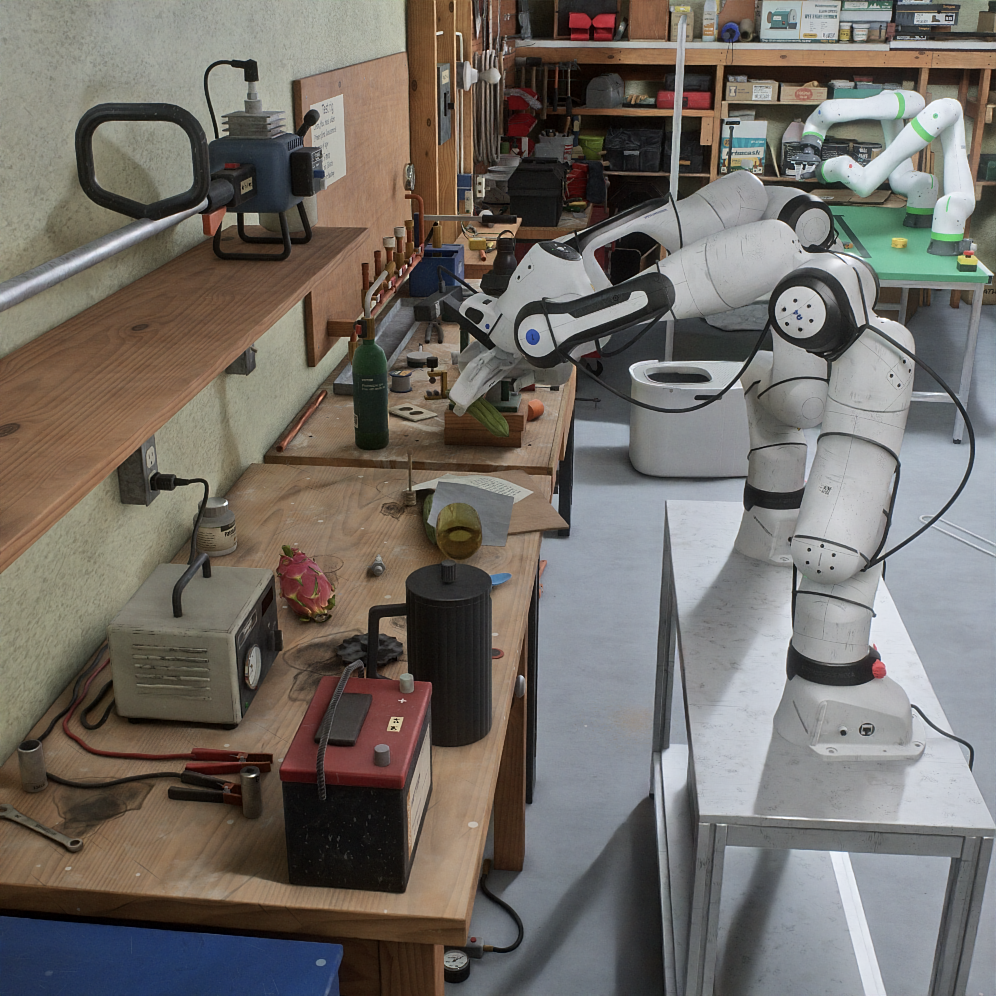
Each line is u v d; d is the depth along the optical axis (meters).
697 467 5.018
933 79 7.803
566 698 3.484
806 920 2.287
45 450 1.214
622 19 7.911
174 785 1.560
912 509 4.751
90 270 1.812
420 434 2.845
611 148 7.677
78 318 1.695
